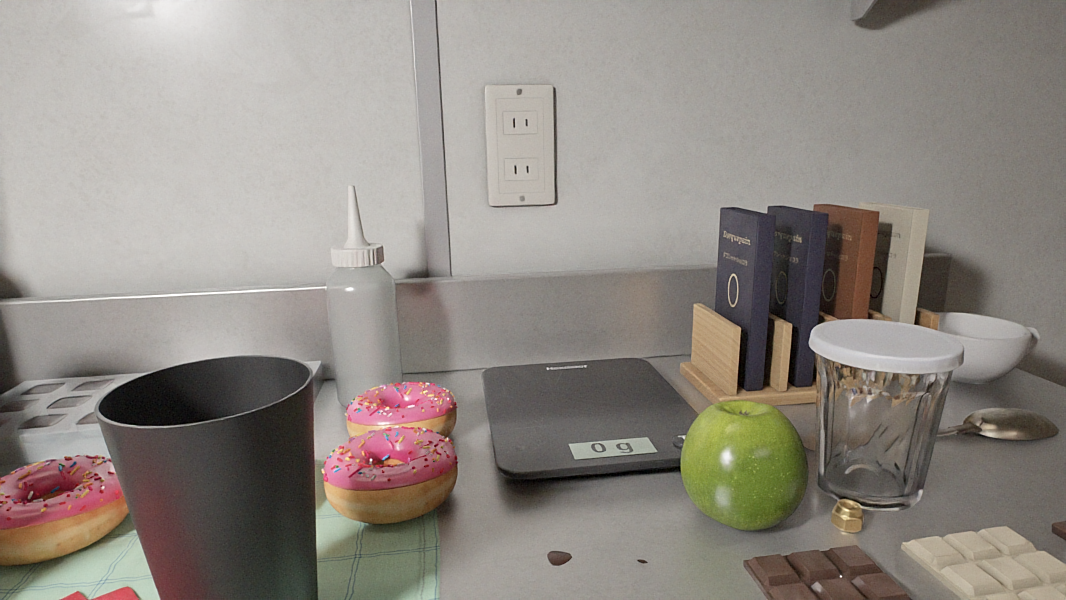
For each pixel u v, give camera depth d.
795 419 0.547
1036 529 0.387
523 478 0.434
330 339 0.653
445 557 0.374
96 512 0.382
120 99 0.597
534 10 0.629
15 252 0.617
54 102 0.589
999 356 0.585
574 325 0.687
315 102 0.622
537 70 0.643
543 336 0.686
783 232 0.590
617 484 0.450
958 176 0.740
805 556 0.355
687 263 0.720
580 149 0.670
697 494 0.384
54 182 0.606
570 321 0.686
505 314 0.673
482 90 0.641
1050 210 0.769
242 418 0.246
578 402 0.547
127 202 0.620
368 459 0.434
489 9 0.623
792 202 0.719
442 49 0.626
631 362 0.643
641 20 0.645
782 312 0.600
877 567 0.347
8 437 0.544
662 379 0.596
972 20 0.695
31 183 0.604
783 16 0.665
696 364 0.641
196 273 0.646
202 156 0.619
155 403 0.296
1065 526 0.379
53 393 0.581
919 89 0.706
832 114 0.699
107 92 0.593
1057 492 0.426
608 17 0.640
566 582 0.351
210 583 0.262
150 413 0.294
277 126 0.622
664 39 0.653
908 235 0.564
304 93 0.618
